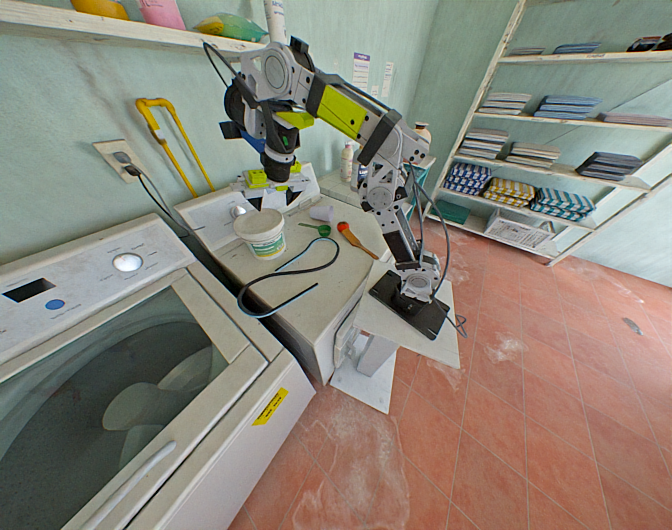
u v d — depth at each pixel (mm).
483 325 1397
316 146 1180
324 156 1285
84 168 504
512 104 1437
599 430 976
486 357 1231
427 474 856
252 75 251
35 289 414
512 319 1437
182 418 337
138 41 400
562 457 902
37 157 443
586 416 1017
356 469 864
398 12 1245
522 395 1082
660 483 848
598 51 1290
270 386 385
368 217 880
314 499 799
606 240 1782
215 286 569
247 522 755
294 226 815
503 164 1640
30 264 410
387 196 289
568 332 1367
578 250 1947
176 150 641
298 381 560
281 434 723
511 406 1044
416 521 763
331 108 242
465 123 1638
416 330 459
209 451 315
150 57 511
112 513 262
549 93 1509
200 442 334
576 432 969
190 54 568
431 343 436
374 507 787
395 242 352
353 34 1027
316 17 825
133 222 537
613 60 1170
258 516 766
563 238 1966
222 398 359
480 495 814
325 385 1103
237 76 255
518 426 983
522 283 1703
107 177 543
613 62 1254
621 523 768
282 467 865
